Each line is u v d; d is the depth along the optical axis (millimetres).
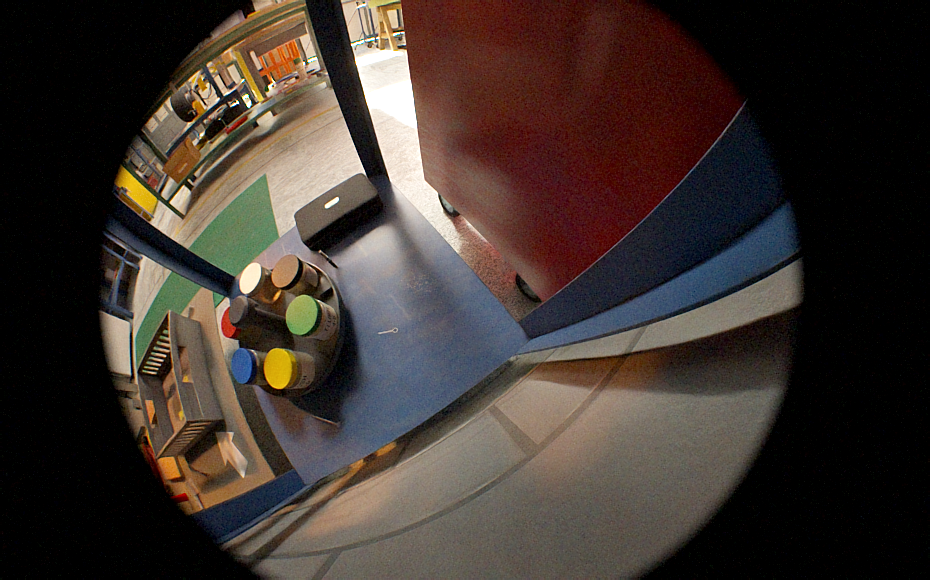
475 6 105
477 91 211
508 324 340
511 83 169
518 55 134
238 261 637
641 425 72
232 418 296
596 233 219
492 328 338
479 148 293
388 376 313
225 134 769
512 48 131
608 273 132
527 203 291
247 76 974
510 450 147
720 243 51
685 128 72
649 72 64
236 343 531
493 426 224
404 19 166
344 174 769
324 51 173
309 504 239
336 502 210
